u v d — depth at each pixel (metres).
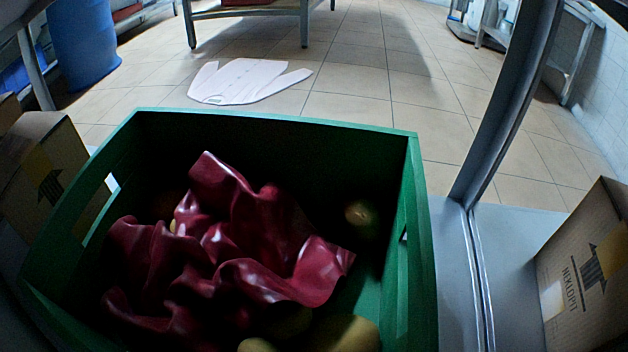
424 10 2.590
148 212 0.360
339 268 0.254
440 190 0.629
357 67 1.119
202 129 0.317
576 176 0.710
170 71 1.093
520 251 0.371
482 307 0.315
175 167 0.378
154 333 0.168
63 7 0.673
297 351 0.228
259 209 0.276
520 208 0.440
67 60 0.879
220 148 0.336
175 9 2.155
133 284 0.208
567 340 0.209
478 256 0.369
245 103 0.856
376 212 0.314
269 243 0.279
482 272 0.349
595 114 0.908
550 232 0.397
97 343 0.141
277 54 1.201
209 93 0.906
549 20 0.198
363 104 0.889
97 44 0.991
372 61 1.186
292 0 1.265
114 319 0.164
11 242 0.264
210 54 1.228
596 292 0.187
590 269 0.211
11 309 0.155
